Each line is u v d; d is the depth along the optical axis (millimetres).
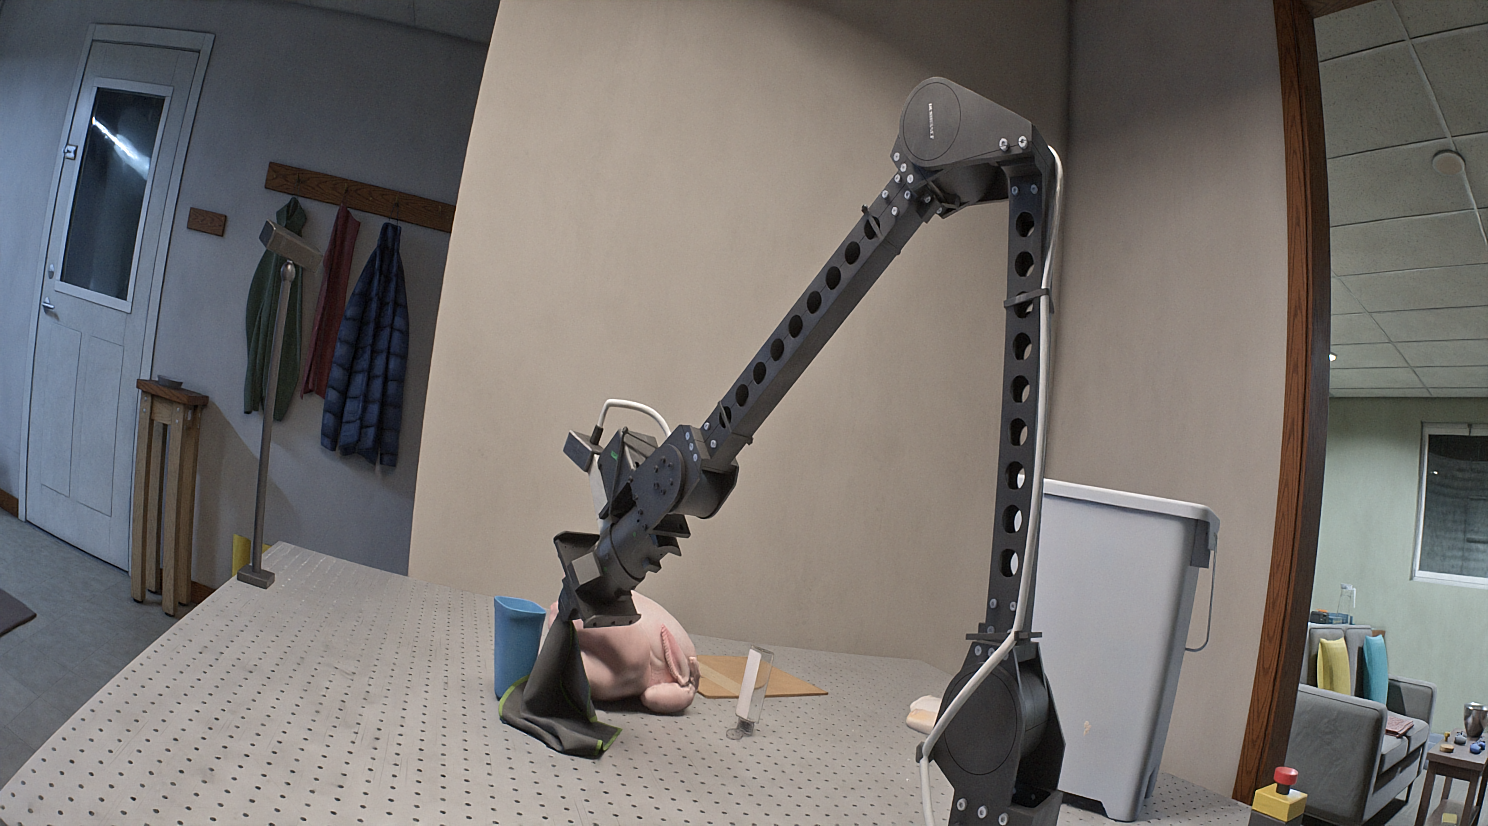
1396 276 2940
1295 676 1302
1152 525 916
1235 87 1542
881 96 1900
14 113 2121
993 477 2037
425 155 3295
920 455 1944
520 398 1570
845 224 1859
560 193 1598
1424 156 1940
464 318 1522
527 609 997
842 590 1861
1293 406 1328
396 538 3260
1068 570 986
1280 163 1405
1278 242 1408
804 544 1821
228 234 2891
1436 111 1673
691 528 1716
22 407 2281
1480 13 1129
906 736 1203
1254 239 1478
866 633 1888
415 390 3298
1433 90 1597
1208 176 1627
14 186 2177
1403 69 1629
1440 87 1556
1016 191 632
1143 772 890
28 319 2295
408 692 850
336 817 517
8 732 987
